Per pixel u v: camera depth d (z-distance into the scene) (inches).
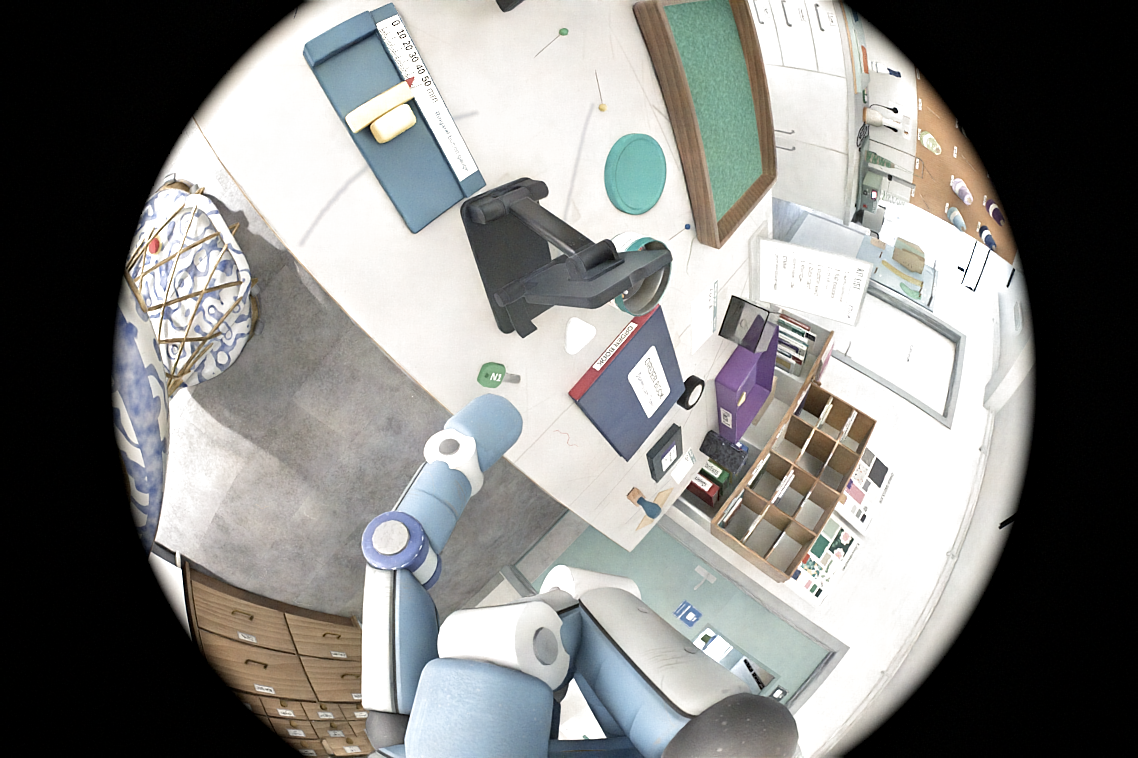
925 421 69.53
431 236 9.17
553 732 2.57
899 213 186.43
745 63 13.18
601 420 18.07
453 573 78.06
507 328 12.20
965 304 77.40
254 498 37.47
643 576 82.56
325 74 4.74
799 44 33.92
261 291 30.05
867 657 46.30
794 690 51.78
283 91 4.42
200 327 19.66
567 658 2.01
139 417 5.48
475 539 77.59
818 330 85.95
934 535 53.59
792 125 49.46
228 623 28.22
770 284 24.44
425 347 10.68
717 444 32.43
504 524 82.43
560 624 2.16
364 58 5.10
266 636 33.95
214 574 33.40
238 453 33.97
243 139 4.38
